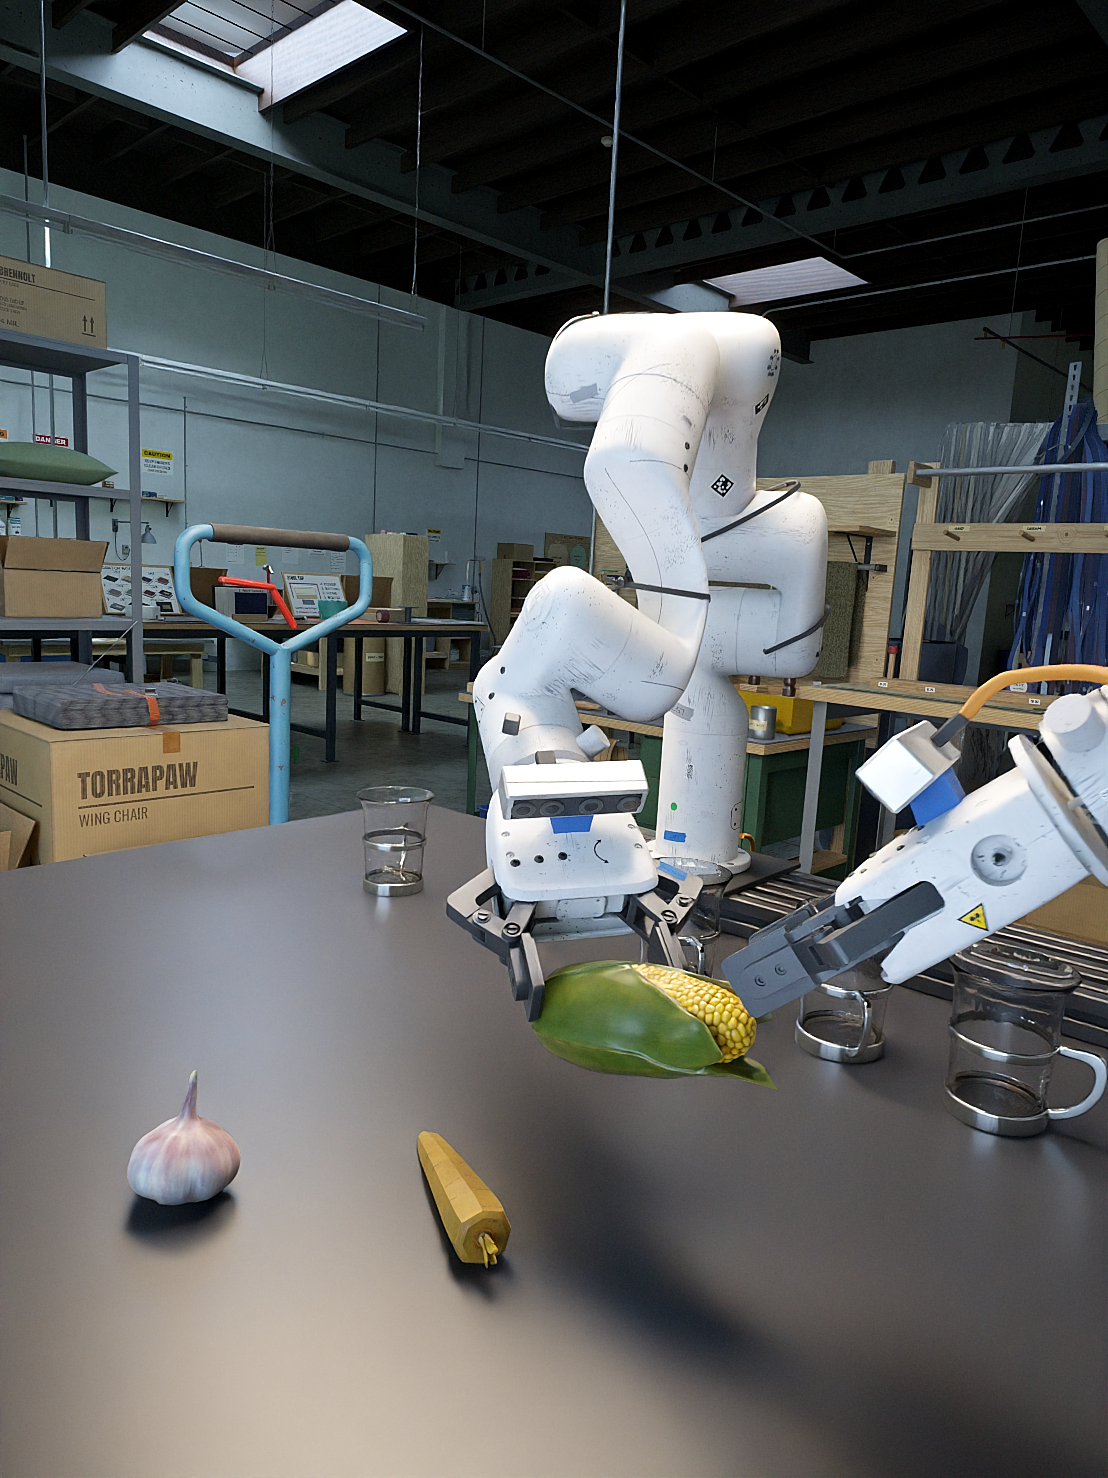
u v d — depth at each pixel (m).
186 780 2.692
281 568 11.604
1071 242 10.341
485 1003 0.847
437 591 13.326
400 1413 0.428
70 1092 0.671
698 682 1.083
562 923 0.626
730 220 9.894
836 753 3.512
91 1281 0.497
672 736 1.111
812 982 0.474
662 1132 0.661
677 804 1.112
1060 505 3.911
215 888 1.110
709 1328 0.487
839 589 3.597
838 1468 0.413
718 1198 0.592
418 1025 0.799
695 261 11.366
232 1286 0.498
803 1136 0.665
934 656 4.164
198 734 2.697
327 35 7.445
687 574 0.778
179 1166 0.542
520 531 14.254
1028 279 11.248
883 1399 0.450
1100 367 4.248
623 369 0.792
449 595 13.080
